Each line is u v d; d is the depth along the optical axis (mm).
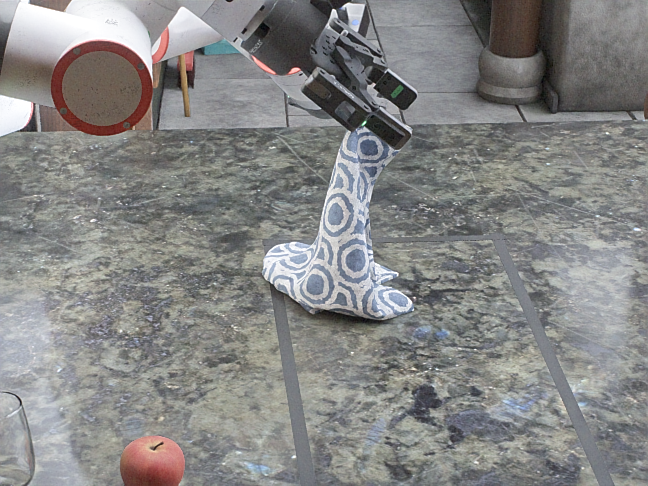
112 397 1607
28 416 1569
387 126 1178
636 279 1896
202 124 4790
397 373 1663
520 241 2002
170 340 1729
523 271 1915
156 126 4781
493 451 1515
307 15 1170
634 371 1674
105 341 1725
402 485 1456
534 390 1631
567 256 1959
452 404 1601
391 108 4961
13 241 1984
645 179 2218
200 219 2059
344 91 1153
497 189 2175
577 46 4837
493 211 2098
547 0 5053
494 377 1657
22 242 1981
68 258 1936
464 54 5542
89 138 2354
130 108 1083
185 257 1943
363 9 1623
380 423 1563
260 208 2098
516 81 4965
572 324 1778
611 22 4805
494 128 2420
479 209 2104
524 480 1467
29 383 1633
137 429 1547
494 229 2039
